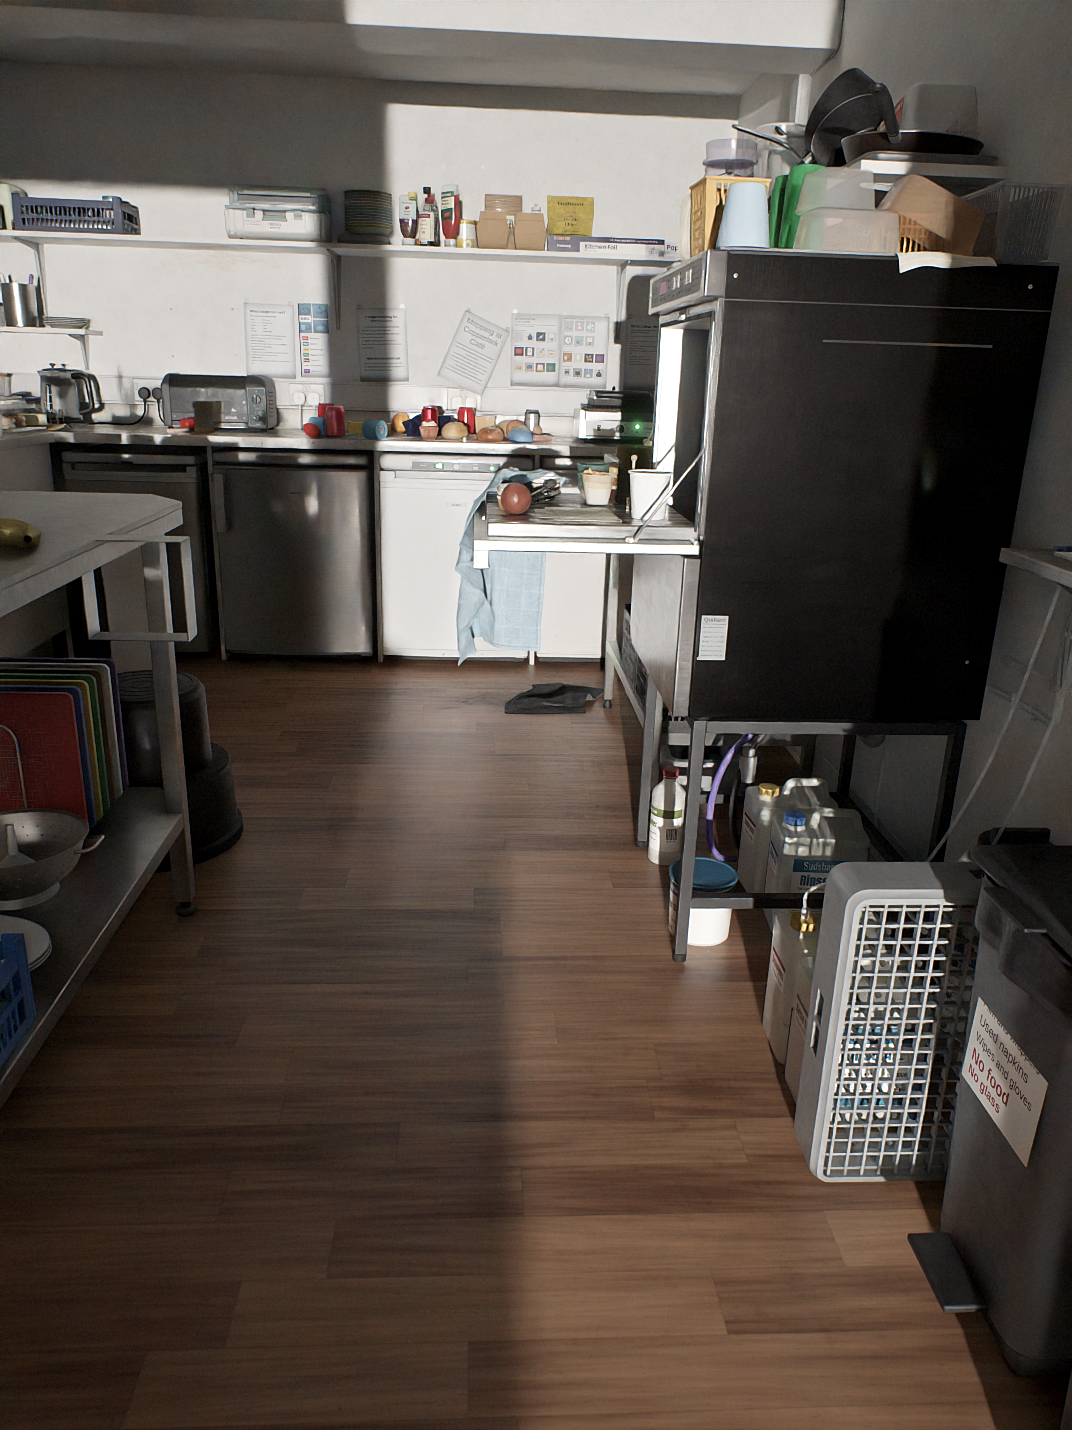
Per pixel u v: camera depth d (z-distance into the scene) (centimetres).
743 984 207.7
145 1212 147.5
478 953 215.7
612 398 402.2
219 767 254.8
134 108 404.3
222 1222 146.2
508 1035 189.4
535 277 432.1
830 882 148.9
